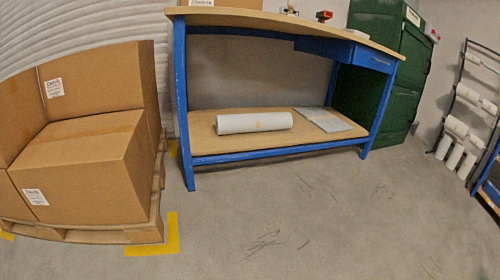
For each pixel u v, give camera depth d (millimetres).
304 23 626
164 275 548
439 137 1481
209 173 1085
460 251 487
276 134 1097
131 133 557
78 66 542
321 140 1098
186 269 587
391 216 829
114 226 547
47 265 375
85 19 747
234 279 576
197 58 1224
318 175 1136
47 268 364
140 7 865
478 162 939
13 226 387
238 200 926
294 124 1242
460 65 1071
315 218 846
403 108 1330
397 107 1287
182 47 584
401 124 1447
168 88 1212
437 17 1144
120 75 638
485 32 540
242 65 1351
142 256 595
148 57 803
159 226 655
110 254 559
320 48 1022
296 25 667
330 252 679
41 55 696
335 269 606
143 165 656
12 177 294
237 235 749
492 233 434
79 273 431
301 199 955
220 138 1009
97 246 568
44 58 725
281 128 1108
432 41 1010
